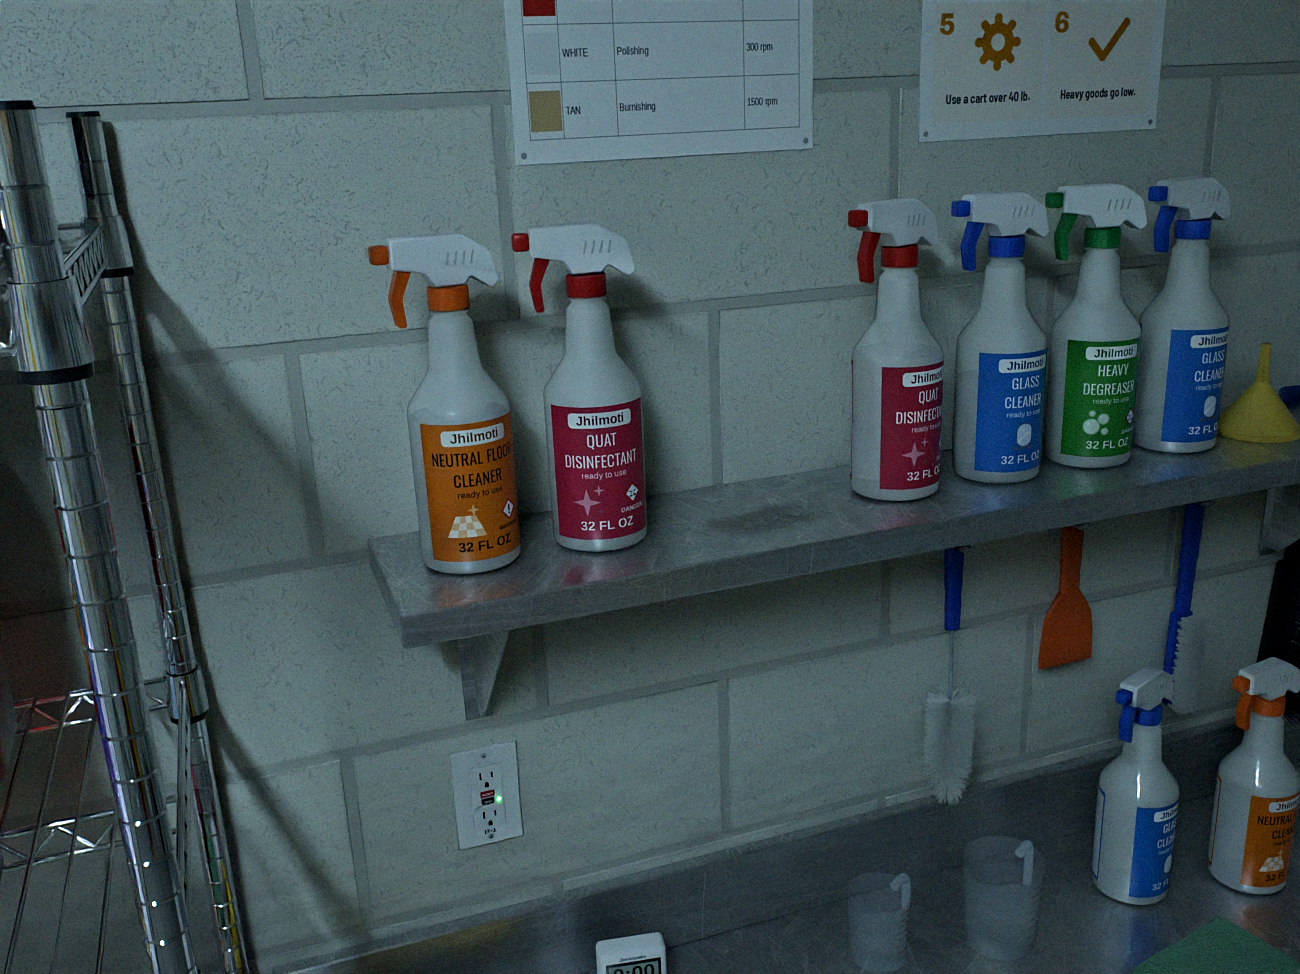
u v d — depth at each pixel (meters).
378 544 1.103
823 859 1.402
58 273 0.556
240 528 1.079
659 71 1.096
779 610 1.307
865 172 1.199
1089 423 1.216
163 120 0.968
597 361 1.023
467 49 1.035
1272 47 1.332
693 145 1.127
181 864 0.796
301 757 1.160
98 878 1.122
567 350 1.032
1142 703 1.329
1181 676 1.488
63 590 1.040
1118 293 1.201
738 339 1.201
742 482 1.238
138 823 0.637
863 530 1.086
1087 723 1.519
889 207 1.089
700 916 1.361
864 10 1.152
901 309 1.119
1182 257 1.232
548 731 1.248
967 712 1.380
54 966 0.699
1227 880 1.417
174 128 0.973
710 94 1.119
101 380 1.005
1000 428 1.175
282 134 1.002
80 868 1.113
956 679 1.423
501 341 1.116
